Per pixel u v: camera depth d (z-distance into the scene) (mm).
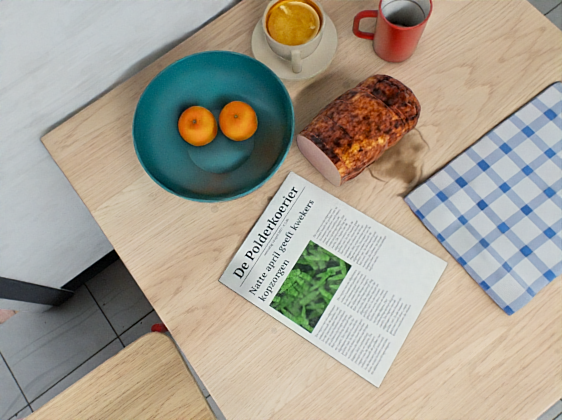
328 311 729
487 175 768
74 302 1511
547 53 822
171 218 787
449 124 800
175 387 992
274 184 792
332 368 713
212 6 882
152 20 816
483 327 715
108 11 746
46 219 1096
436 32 845
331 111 732
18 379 1462
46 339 1487
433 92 817
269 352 724
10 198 957
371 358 708
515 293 700
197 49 866
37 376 1461
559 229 738
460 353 708
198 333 737
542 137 778
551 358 700
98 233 1311
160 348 1014
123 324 1484
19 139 843
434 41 841
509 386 694
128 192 803
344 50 848
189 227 781
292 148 806
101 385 1002
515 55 825
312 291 738
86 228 1246
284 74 827
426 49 838
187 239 777
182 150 805
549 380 693
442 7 857
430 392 697
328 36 842
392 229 761
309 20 796
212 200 711
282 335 729
